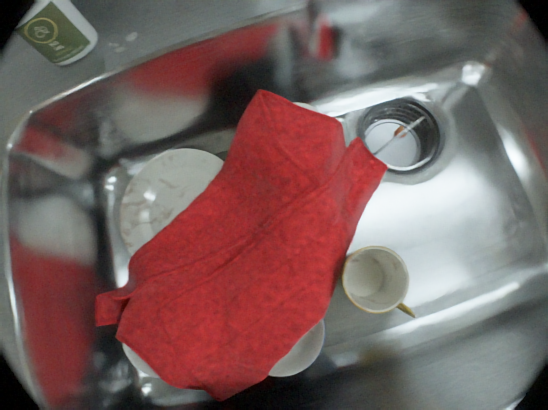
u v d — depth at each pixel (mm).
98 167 435
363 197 404
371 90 446
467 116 426
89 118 341
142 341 346
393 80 443
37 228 308
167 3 301
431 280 382
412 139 494
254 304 336
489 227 387
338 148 355
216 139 459
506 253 376
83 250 374
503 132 412
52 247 323
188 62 308
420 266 388
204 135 453
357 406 271
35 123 309
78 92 296
